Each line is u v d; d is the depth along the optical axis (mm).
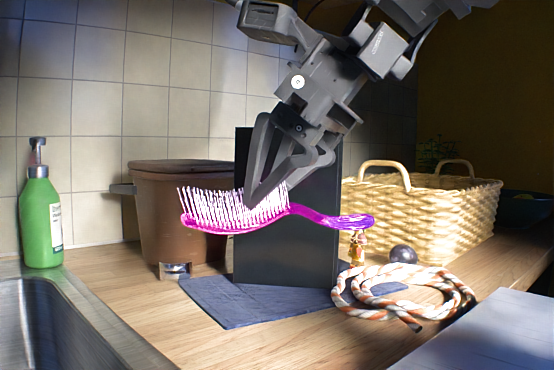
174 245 628
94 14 697
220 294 530
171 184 607
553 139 1162
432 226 683
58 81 669
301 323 460
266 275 568
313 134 306
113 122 751
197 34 856
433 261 690
